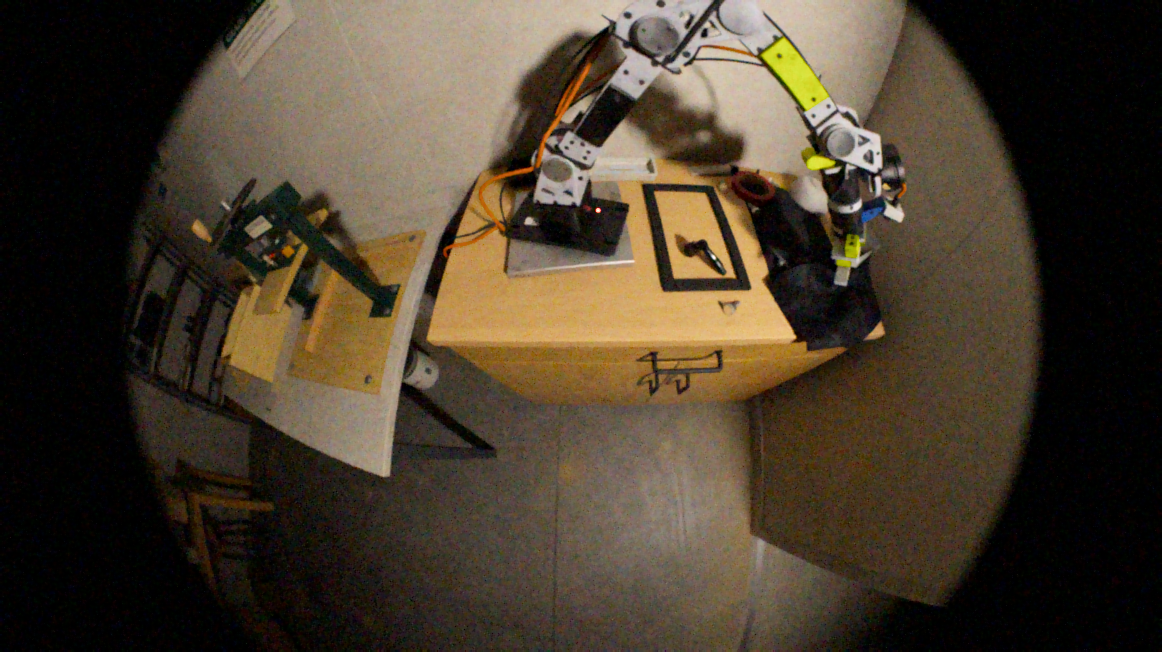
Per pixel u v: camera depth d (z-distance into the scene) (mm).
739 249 480
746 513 962
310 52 212
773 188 518
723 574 848
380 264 661
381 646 628
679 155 595
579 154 332
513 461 1165
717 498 1014
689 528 974
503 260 510
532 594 888
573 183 381
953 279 204
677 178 572
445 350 1416
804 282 421
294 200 286
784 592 727
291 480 1099
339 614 688
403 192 688
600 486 1095
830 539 456
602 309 451
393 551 964
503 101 476
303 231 330
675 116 498
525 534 1021
